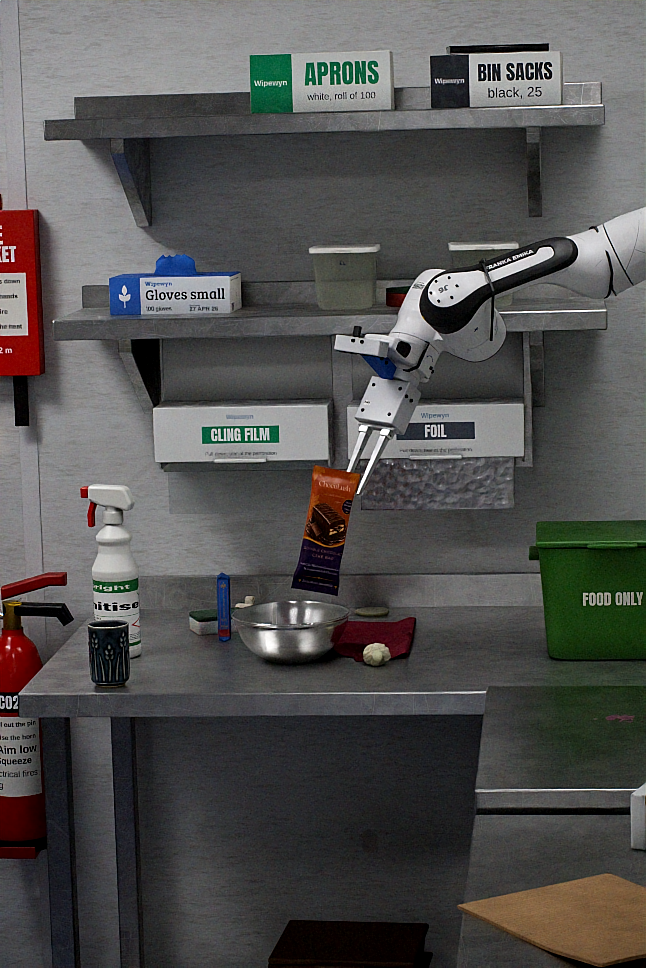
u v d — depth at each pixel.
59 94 4.489
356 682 3.949
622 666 4.009
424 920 4.651
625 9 4.372
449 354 4.360
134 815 4.601
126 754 4.584
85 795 4.679
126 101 4.458
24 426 4.583
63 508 4.601
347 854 4.647
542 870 2.992
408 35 4.414
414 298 4.000
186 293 4.297
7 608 4.548
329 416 4.323
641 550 4.006
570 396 4.481
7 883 4.719
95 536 4.603
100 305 4.517
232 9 4.437
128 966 4.645
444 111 4.129
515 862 3.027
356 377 4.382
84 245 4.525
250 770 4.641
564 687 3.822
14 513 4.612
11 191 4.521
